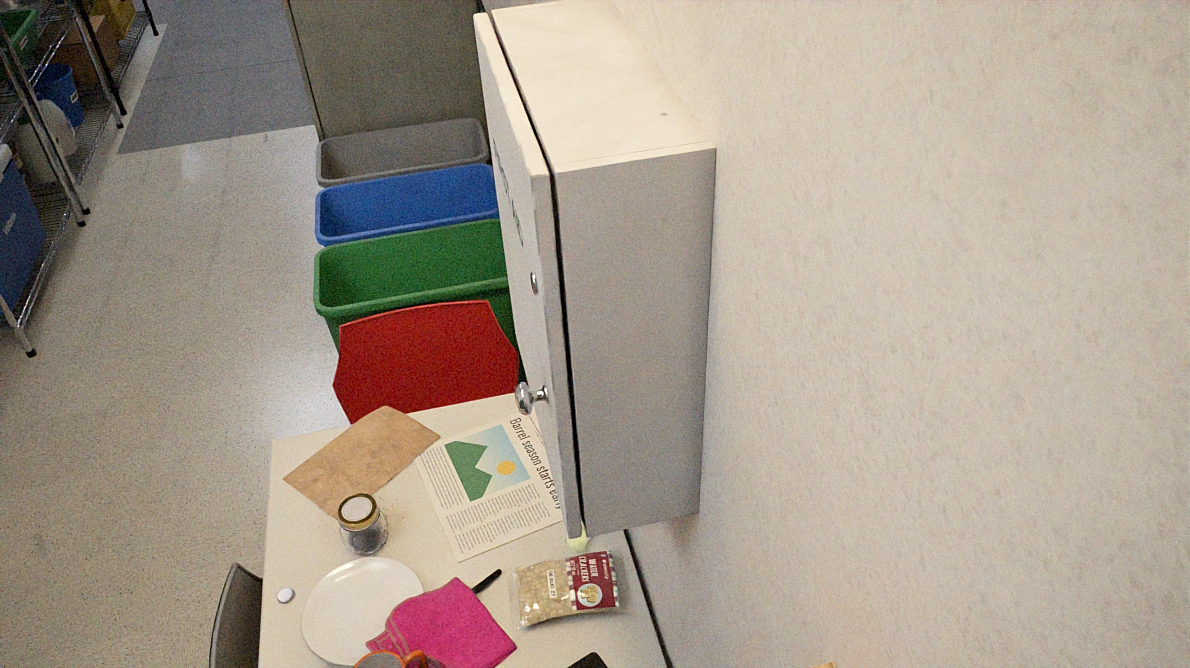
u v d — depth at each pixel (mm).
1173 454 290
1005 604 407
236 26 5534
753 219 649
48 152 3561
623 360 821
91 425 2855
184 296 3374
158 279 3467
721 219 723
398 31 2595
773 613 781
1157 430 295
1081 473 338
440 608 1422
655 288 776
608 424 869
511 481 1642
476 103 2795
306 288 3383
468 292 2104
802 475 645
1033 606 385
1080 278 319
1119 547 324
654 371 839
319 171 2544
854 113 466
